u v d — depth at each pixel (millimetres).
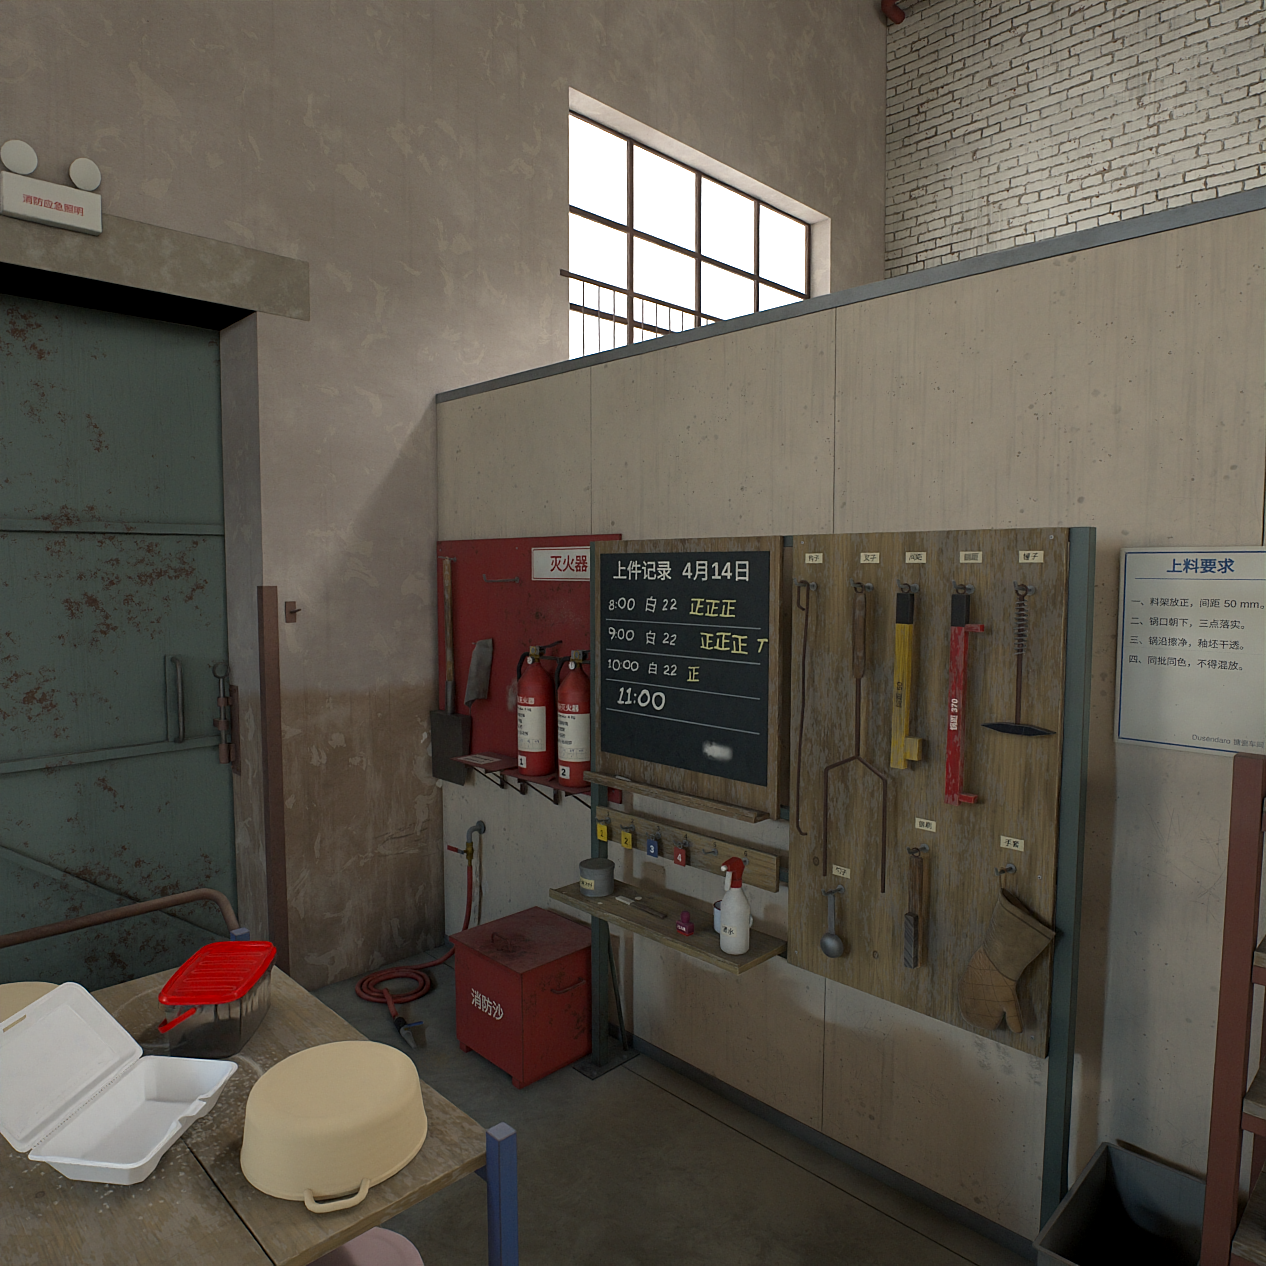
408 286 3594
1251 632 1702
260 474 3211
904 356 2202
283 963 3355
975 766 1931
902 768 1996
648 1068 2914
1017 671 1806
